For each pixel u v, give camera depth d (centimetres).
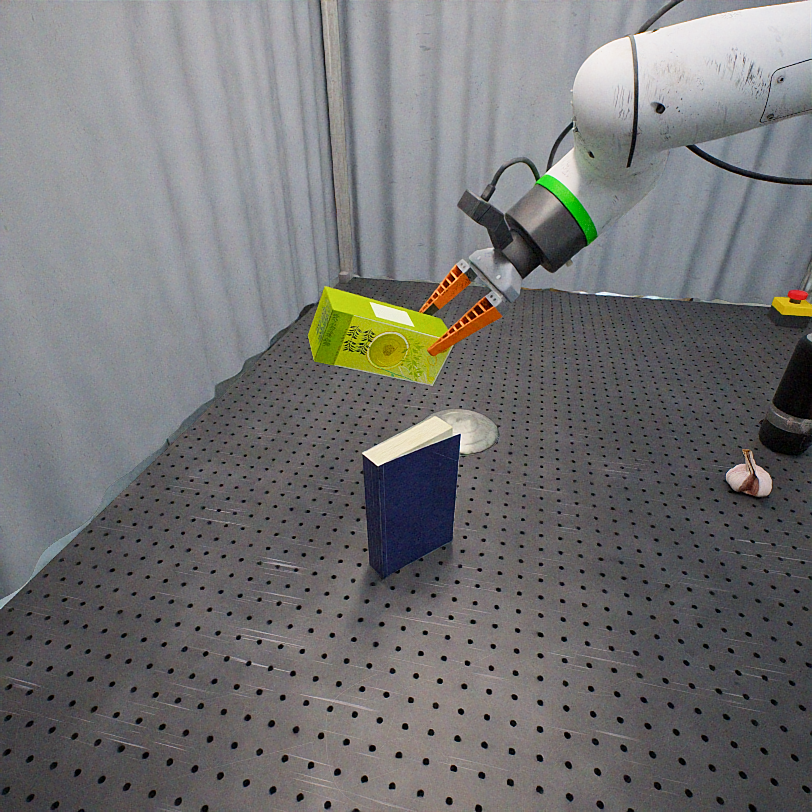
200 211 89.7
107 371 73.1
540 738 47.6
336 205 147.8
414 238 152.5
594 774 45.1
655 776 45.0
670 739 47.5
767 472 80.1
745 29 43.4
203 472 80.2
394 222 150.1
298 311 134.4
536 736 47.7
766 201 128.1
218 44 89.3
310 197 135.1
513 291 63.6
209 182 92.8
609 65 46.7
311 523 70.9
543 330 126.4
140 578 63.0
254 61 100.4
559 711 49.6
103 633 57.3
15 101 55.8
